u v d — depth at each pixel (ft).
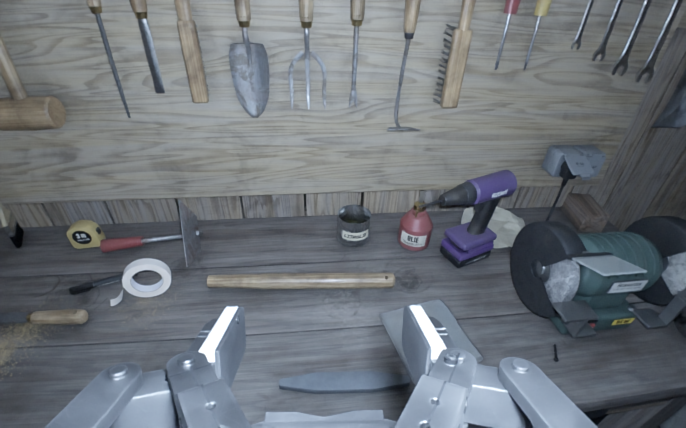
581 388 1.992
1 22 2.083
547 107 2.880
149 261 2.307
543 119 2.943
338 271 2.723
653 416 2.630
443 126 2.881
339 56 2.468
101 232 2.864
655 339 2.278
